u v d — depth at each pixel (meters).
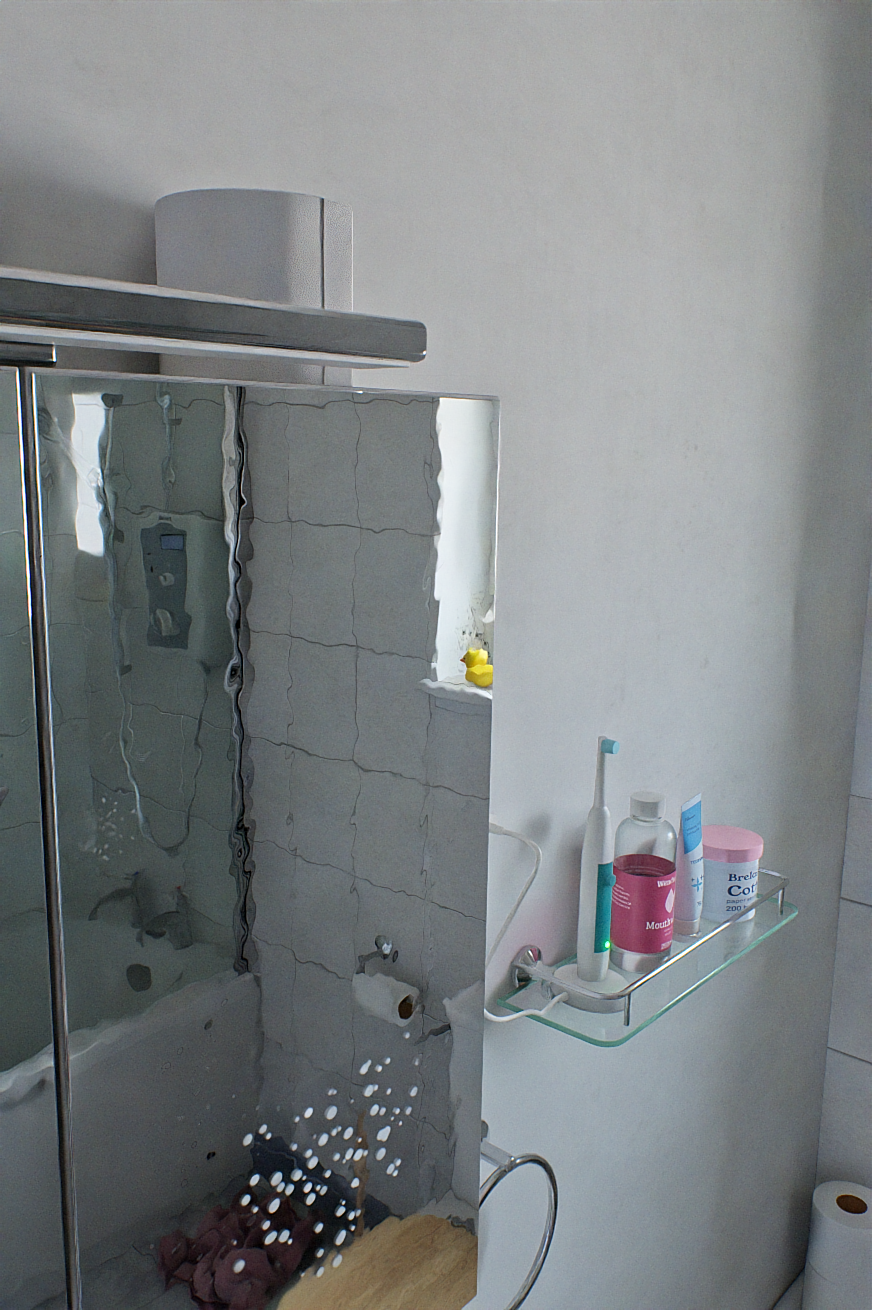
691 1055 1.409
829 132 1.351
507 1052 1.086
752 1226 1.652
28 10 0.595
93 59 0.627
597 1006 1.012
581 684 1.098
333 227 0.617
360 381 0.816
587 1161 1.239
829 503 1.505
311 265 0.611
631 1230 1.346
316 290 0.616
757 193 1.235
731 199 1.193
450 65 0.843
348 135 0.776
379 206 0.807
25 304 0.425
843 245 1.427
